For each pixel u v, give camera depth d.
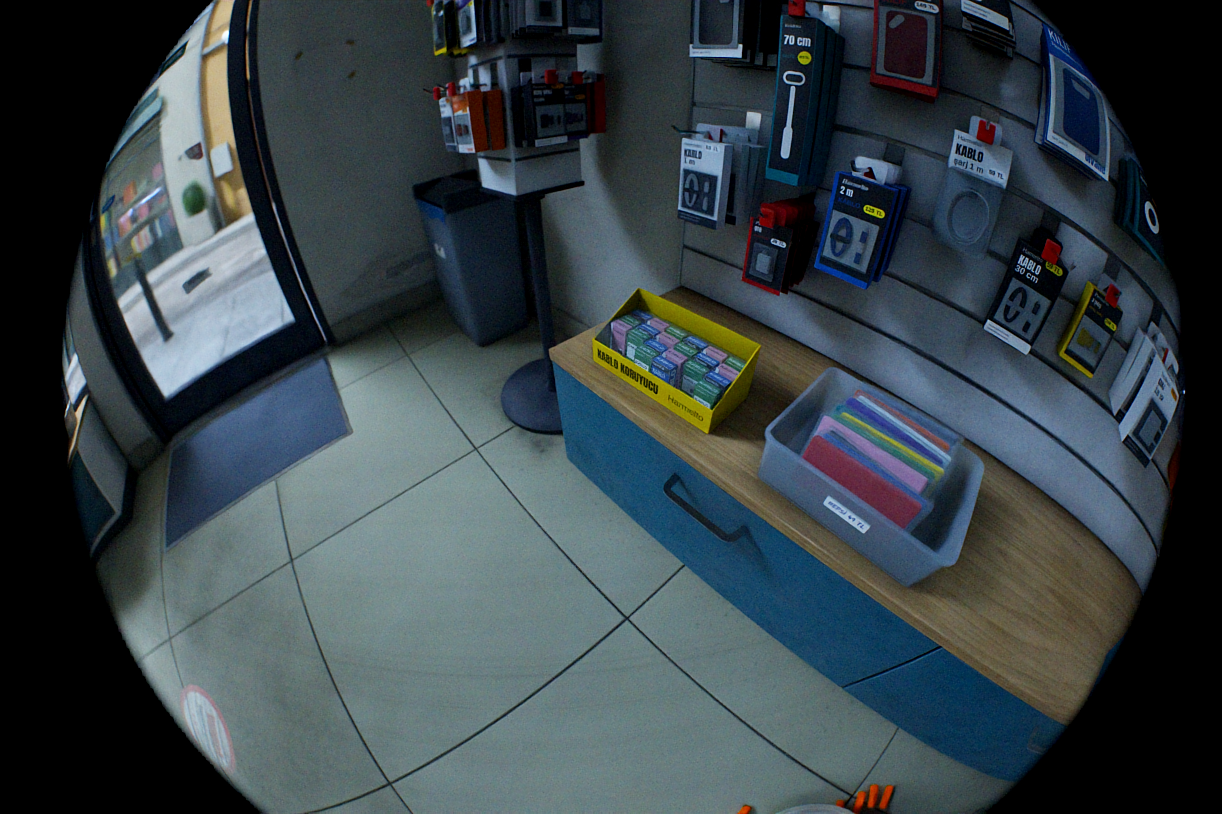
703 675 0.614
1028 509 0.403
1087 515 0.339
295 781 0.312
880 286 0.547
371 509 0.868
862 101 0.420
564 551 0.819
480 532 0.844
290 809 0.229
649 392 0.604
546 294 0.966
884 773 0.397
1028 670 0.224
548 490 0.941
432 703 0.545
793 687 0.577
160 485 0.787
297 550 0.749
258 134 0.819
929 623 0.318
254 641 0.539
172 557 0.611
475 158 1.352
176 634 0.440
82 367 0.423
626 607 0.724
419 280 1.566
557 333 1.453
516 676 0.607
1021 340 0.356
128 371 0.715
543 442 1.057
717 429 0.557
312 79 0.828
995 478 0.457
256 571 0.677
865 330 0.602
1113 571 0.251
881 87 0.375
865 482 0.378
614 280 1.089
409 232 1.425
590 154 0.912
